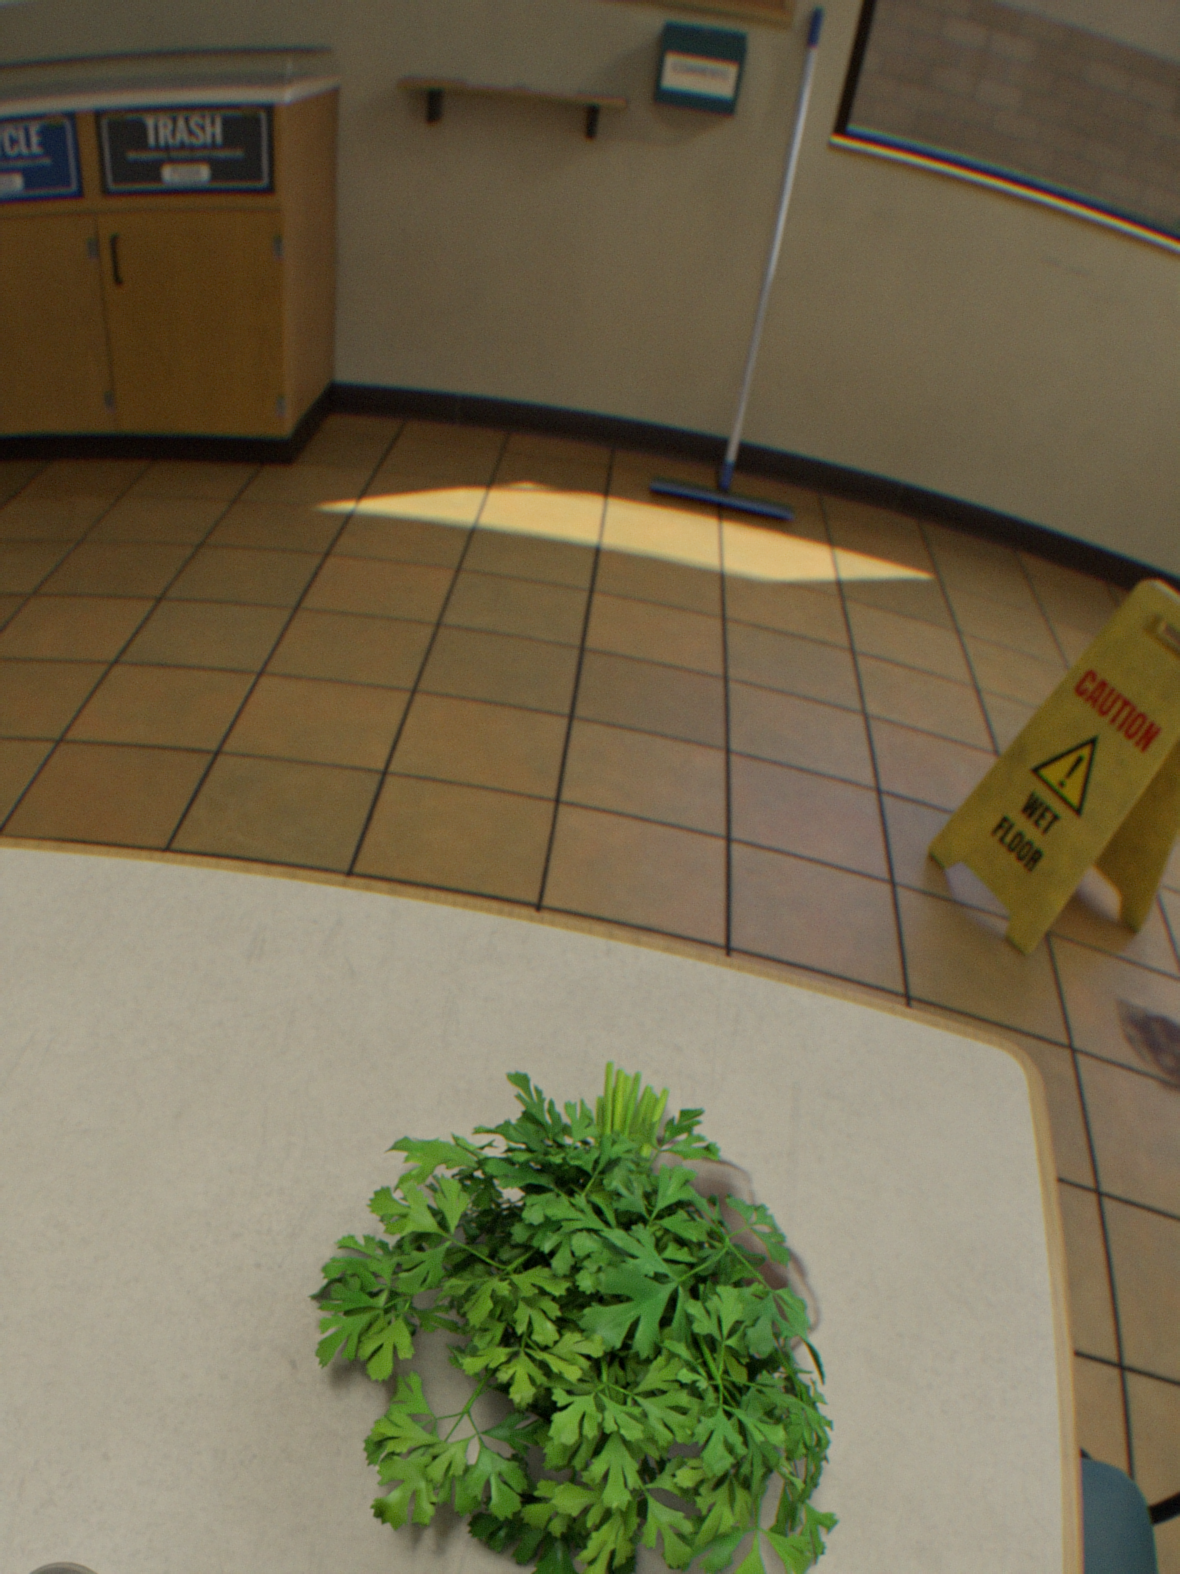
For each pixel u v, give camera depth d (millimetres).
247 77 1704
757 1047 608
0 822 1800
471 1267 488
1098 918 1760
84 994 621
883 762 1921
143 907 651
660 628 2103
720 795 1842
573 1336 433
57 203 1813
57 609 2127
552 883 1723
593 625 2096
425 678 1983
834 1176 573
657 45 1559
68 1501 502
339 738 1889
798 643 2110
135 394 2269
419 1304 540
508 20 1575
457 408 2577
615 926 1684
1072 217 1616
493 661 2016
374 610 2103
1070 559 2426
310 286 2114
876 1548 492
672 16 1487
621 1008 617
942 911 1736
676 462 2563
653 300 2161
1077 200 1605
